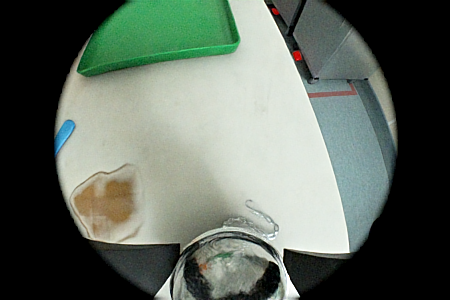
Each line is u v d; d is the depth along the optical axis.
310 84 1.283
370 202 0.982
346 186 1.019
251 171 0.146
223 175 0.144
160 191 0.138
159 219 0.131
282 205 0.137
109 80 0.175
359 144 1.124
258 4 0.232
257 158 0.150
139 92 0.170
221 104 0.168
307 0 0.959
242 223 0.132
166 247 0.076
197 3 0.224
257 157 0.151
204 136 0.156
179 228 0.129
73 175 0.138
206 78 0.178
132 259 0.052
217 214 0.134
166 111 0.163
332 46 0.870
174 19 0.209
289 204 0.138
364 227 0.925
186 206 0.135
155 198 0.136
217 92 0.173
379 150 1.114
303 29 1.122
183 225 0.130
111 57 0.184
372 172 1.055
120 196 0.134
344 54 0.882
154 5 0.223
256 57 0.191
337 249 0.125
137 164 0.145
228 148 0.153
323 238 0.128
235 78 0.179
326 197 0.140
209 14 0.214
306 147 0.155
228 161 0.149
